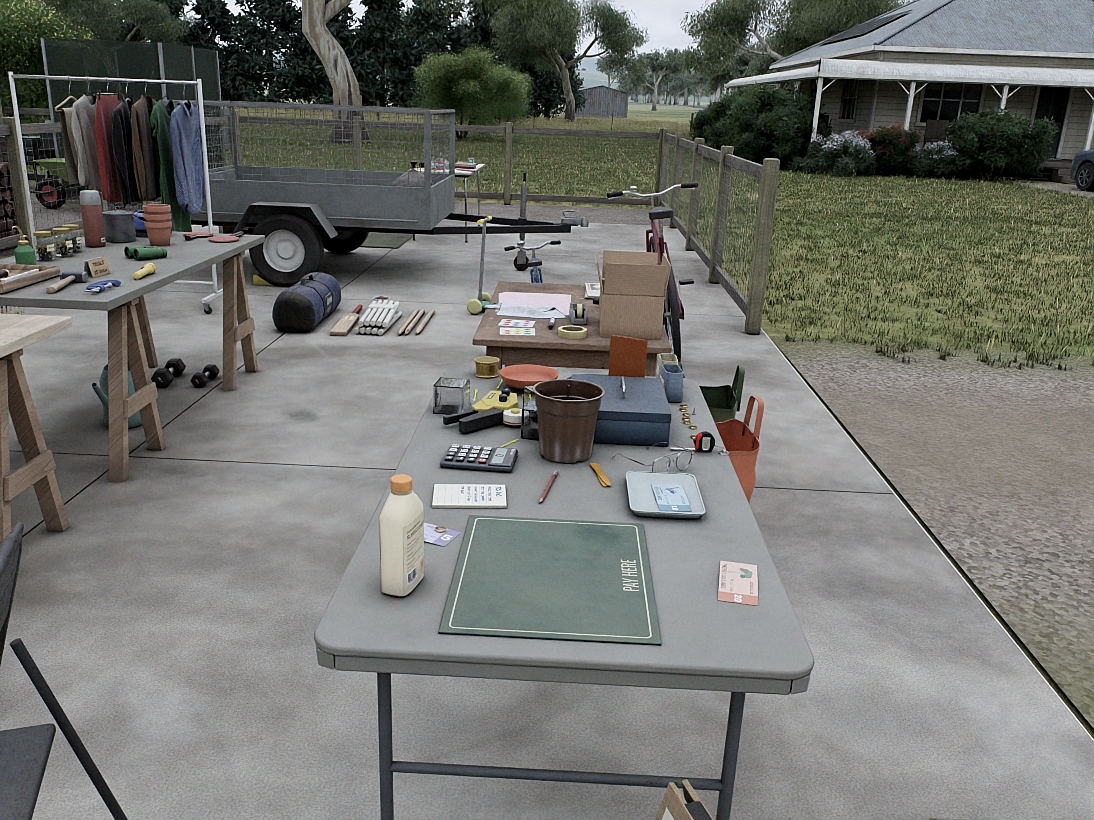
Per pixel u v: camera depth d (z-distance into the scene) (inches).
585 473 79.79
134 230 185.55
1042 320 286.37
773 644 55.28
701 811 49.40
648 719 94.11
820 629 111.70
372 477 151.16
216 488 144.73
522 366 105.46
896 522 141.89
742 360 230.30
